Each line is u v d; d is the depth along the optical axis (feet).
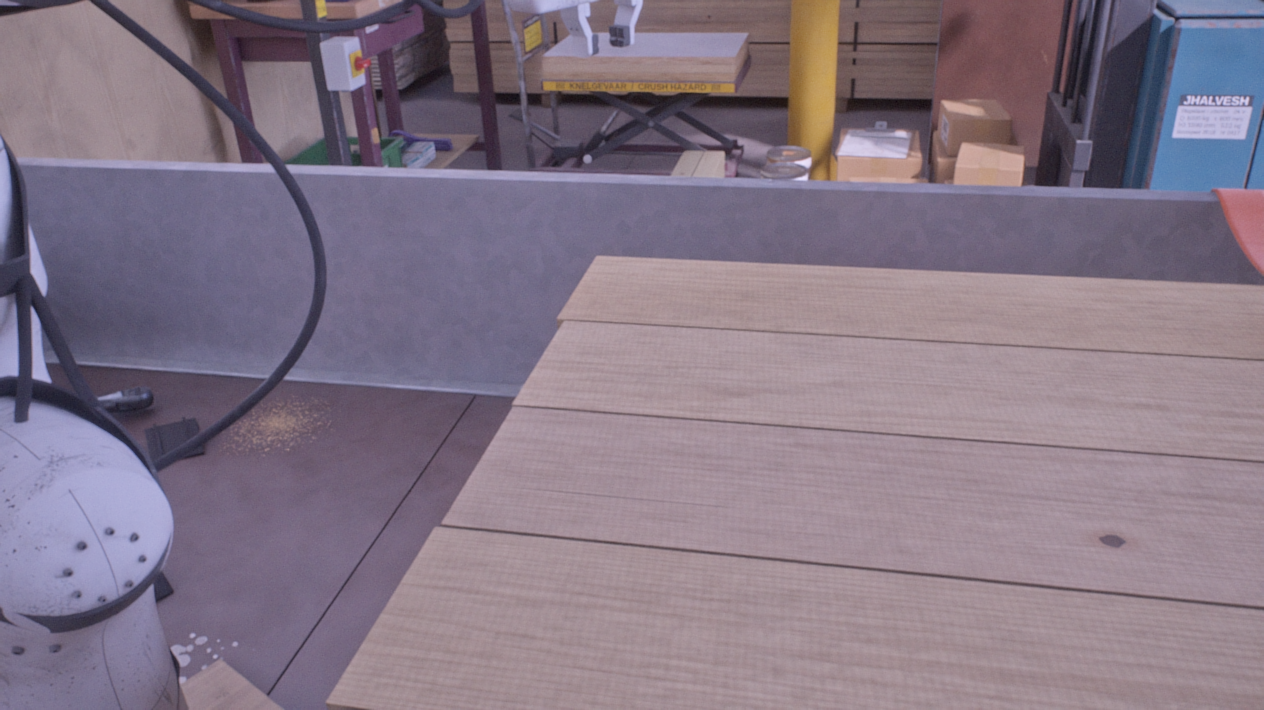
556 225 4.245
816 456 1.944
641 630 1.545
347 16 9.784
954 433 1.998
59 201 4.696
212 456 4.216
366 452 4.201
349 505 3.876
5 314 1.775
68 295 4.938
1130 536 1.700
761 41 16.750
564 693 1.439
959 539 1.709
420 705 1.429
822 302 2.552
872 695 1.416
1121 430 1.986
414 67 19.213
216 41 10.300
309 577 3.510
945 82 12.784
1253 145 8.637
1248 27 8.237
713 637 1.527
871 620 1.547
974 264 3.962
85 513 1.733
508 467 1.949
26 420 1.855
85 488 1.746
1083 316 2.430
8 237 1.757
